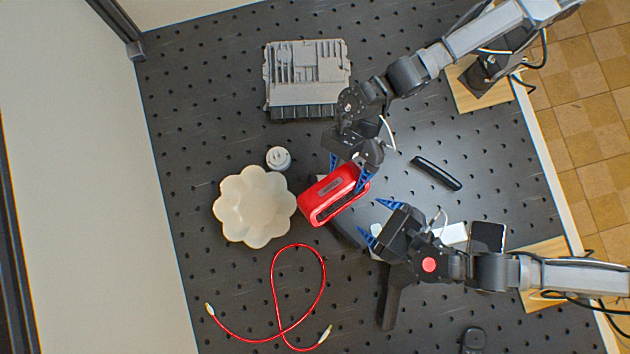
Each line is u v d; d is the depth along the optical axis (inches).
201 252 42.08
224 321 41.08
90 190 28.45
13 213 17.83
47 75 26.83
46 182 23.66
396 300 39.90
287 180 43.15
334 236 42.76
